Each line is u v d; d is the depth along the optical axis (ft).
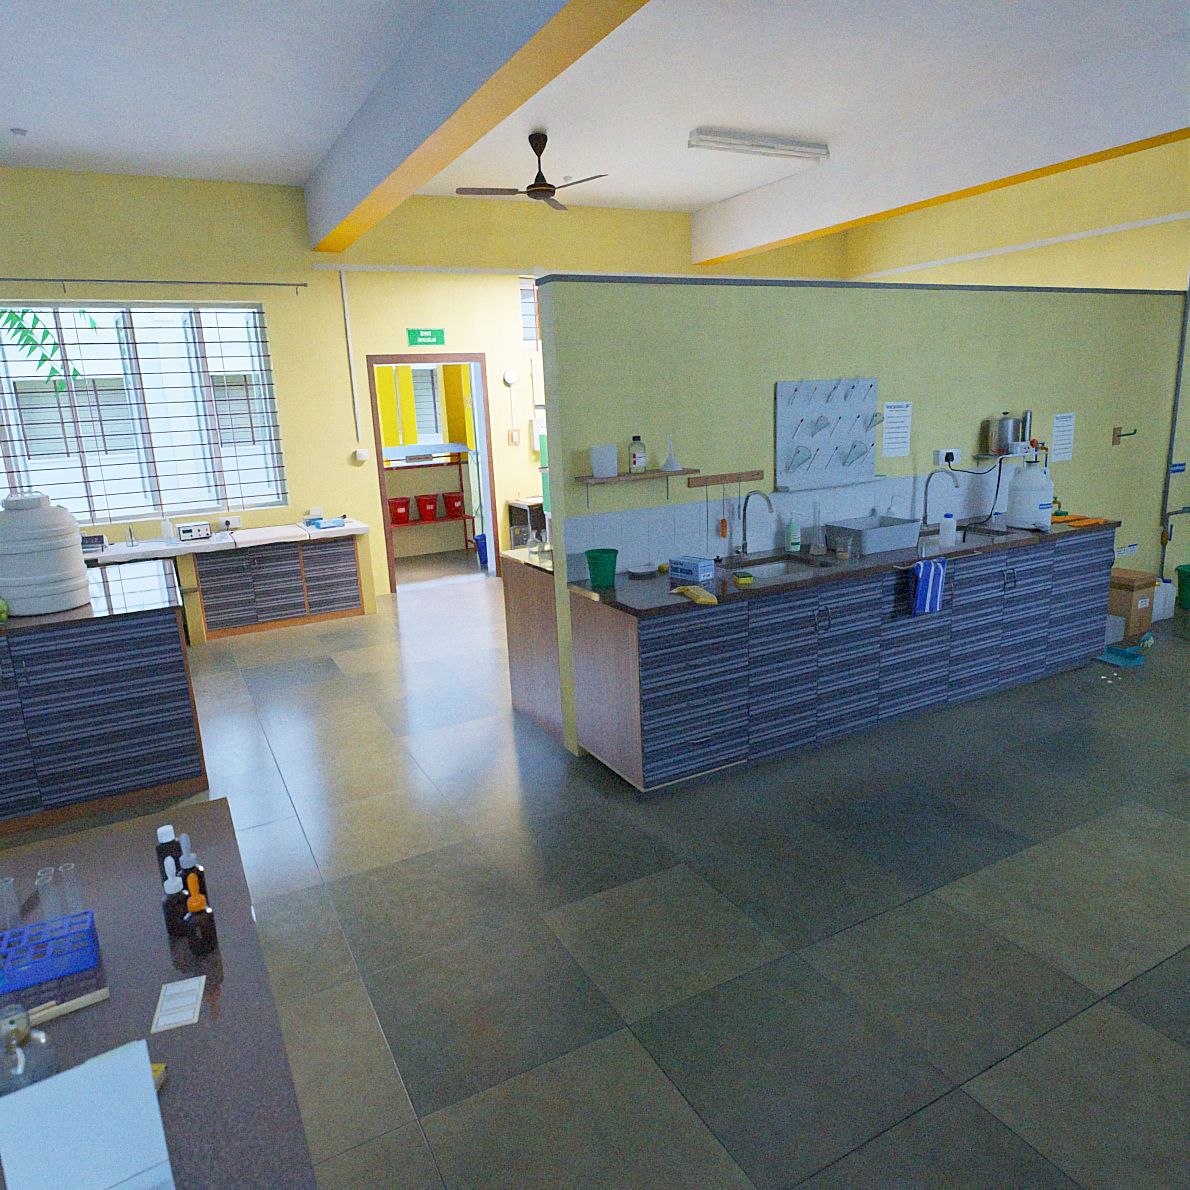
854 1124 6.467
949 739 13.280
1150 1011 7.461
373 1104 6.866
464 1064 7.235
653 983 8.116
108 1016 3.816
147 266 21.011
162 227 21.013
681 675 11.383
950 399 15.835
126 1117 2.897
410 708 15.763
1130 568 19.727
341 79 15.189
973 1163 6.099
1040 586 14.822
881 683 13.311
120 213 20.548
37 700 11.501
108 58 13.832
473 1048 7.409
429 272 24.310
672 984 8.090
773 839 10.594
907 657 13.493
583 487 12.472
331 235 20.750
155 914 4.580
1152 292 18.156
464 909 9.443
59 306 20.706
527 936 8.916
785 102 17.562
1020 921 8.775
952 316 15.466
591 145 19.927
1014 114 17.713
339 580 22.504
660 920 9.078
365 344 23.834
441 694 16.439
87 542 20.134
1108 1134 6.279
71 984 4.045
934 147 19.515
